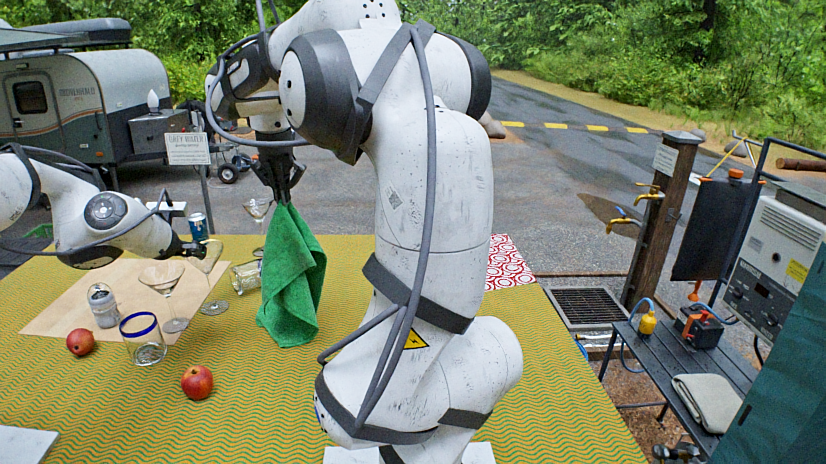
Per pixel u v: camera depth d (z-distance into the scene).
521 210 4.272
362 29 0.365
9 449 0.653
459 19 31.247
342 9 0.397
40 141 4.009
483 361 0.448
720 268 1.545
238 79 0.562
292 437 0.776
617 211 4.332
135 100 4.490
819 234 0.948
